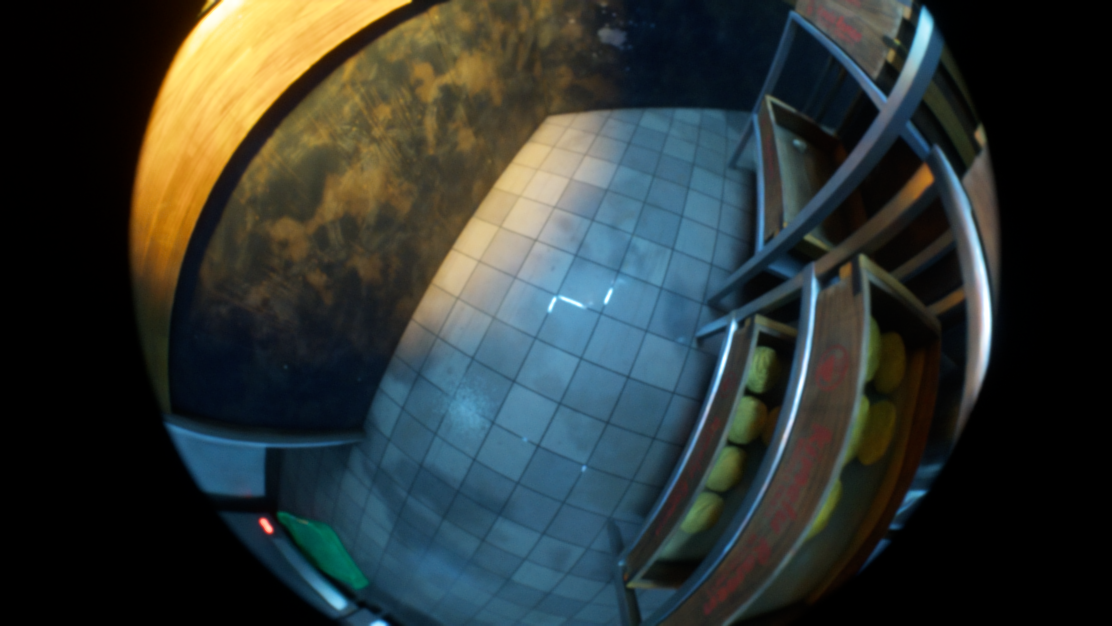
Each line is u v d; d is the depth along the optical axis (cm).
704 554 25.3
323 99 31.7
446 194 81.6
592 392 71.0
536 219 97.6
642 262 87.4
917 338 13.7
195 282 12.3
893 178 31.7
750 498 17.3
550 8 73.7
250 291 26.8
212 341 15.5
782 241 41.7
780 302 36.8
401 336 80.7
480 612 26.1
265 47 12.5
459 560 42.4
